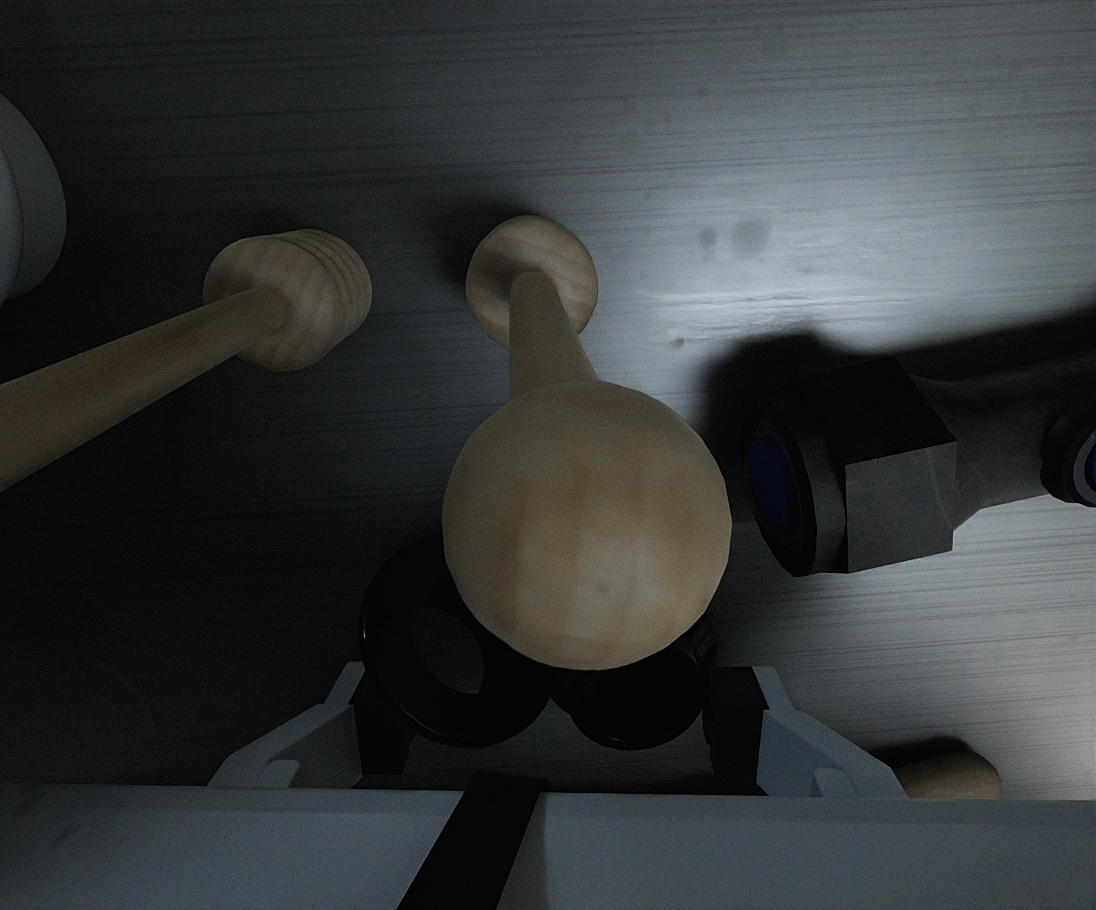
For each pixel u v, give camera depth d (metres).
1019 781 0.183
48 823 0.095
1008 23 0.115
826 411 0.112
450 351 0.131
